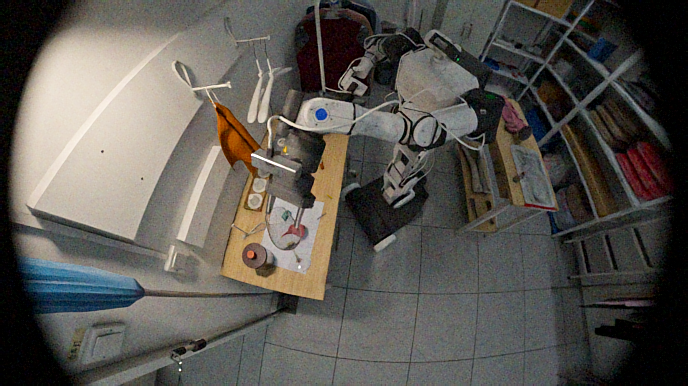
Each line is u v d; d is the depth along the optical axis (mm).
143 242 416
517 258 1571
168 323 478
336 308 1485
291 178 336
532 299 1376
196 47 447
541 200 925
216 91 658
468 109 480
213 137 704
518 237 1663
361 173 2009
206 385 1124
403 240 1717
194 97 497
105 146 266
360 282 1575
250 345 1325
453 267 1590
